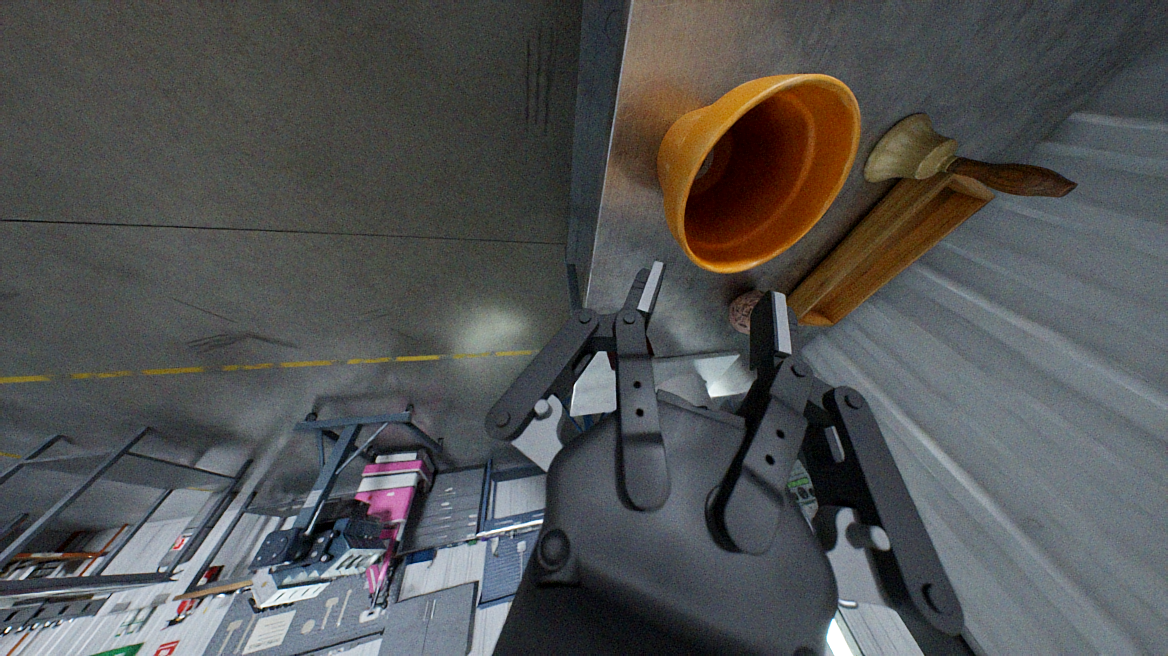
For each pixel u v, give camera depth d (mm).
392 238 1073
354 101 745
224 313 1141
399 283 1239
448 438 2719
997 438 398
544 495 3839
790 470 65
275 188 853
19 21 514
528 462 4023
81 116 633
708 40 196
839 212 362
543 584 54
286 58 652
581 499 65
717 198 272
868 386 566
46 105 605
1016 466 376
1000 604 387
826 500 79
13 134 624
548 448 78
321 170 848
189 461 2006
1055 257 346
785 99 159
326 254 1057
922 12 207
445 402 2156
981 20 219
